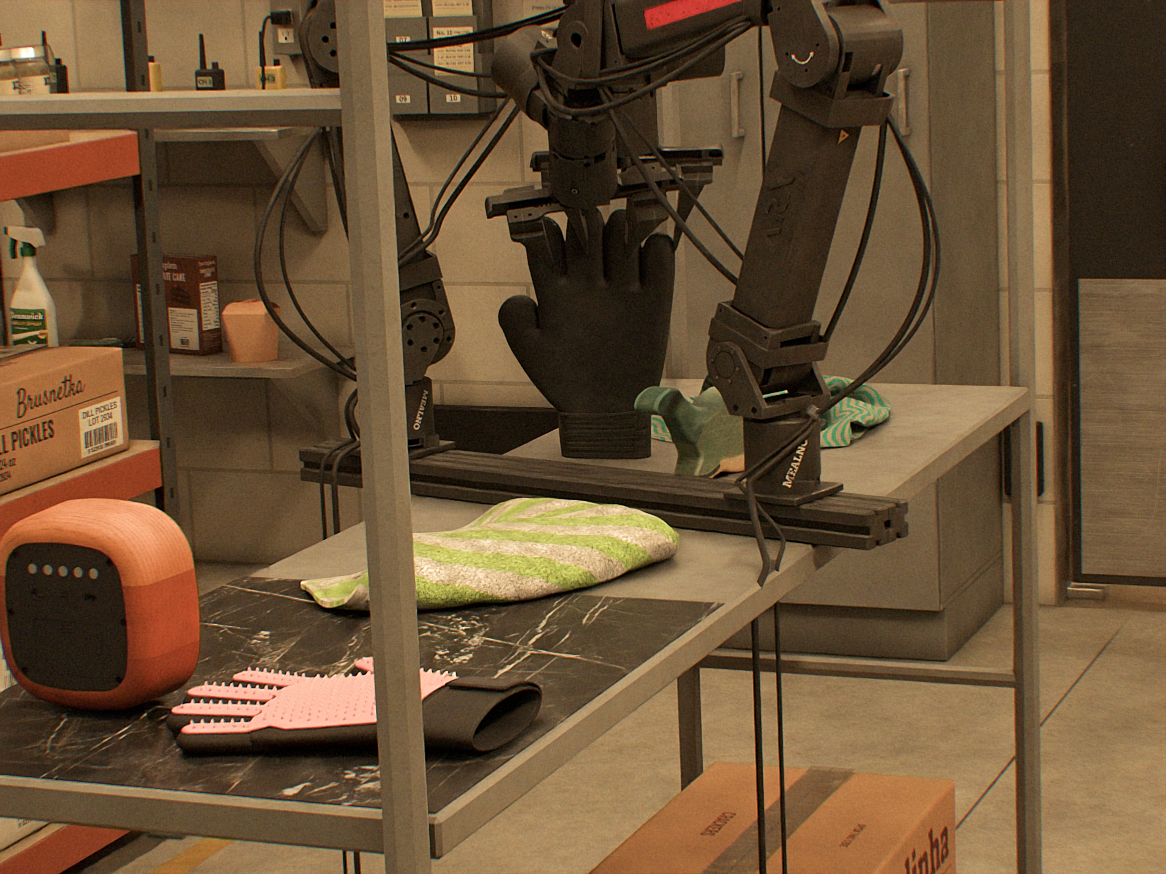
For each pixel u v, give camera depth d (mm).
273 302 5720
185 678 1840
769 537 2249
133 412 6106
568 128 2348
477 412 5755
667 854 2735
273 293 5922
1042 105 5238
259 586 2163
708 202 5014
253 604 2106
